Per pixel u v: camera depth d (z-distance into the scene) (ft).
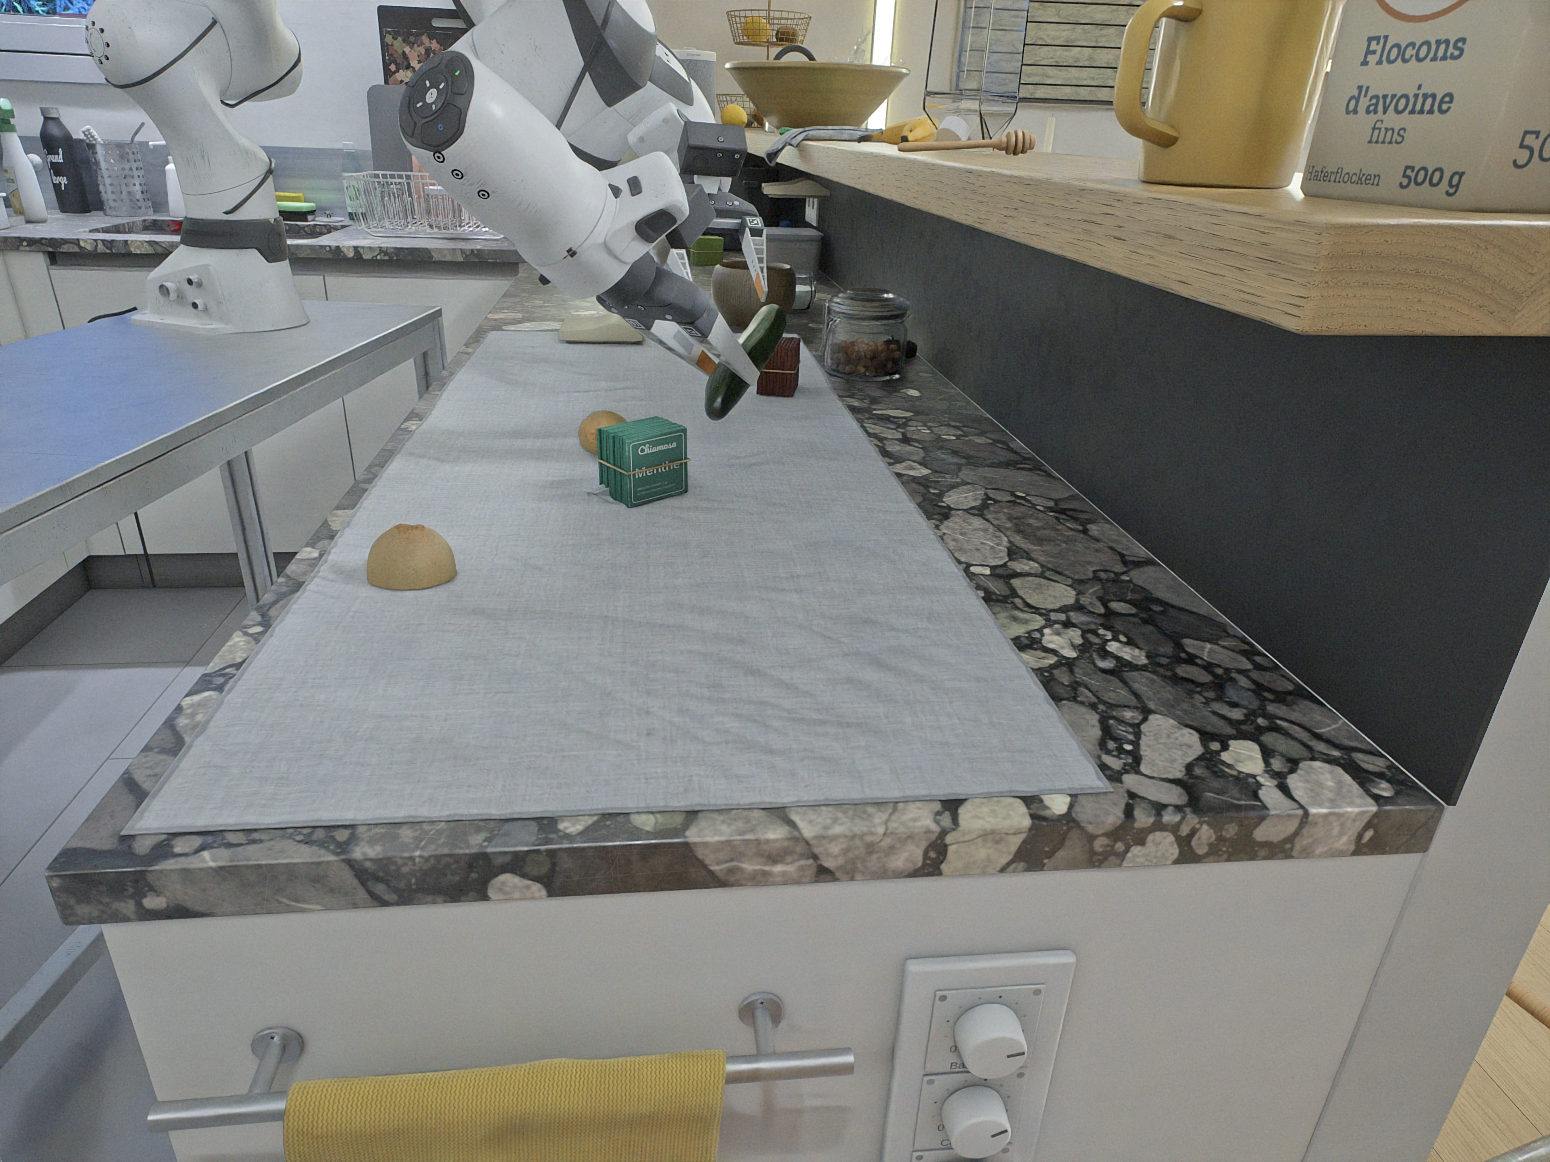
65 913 1.383
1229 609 2.170
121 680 7.322
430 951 1.494
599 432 2.669
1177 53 1.595
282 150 8.957
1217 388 2.201
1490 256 1.137
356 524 2.500
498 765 1.596
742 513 2.659
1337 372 1.822
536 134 2.234
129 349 3.979
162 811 1.469
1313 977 1.739
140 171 8.677
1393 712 1.700
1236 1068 1.823
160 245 7.374
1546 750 1.561
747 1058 1.514
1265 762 1.682
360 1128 1.429
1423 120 1.259
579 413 3.500
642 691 1.816
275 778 1.548
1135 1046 1.766
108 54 3.756
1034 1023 1.665
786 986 1.609
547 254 2.426
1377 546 1.729
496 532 2.482
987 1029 1.588
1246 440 2.098
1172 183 1.658
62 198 8.671
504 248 7.686
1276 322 1.195
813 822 1.496
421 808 1.493
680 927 1.530
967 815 1.524
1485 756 1.552
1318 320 1.146
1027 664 1.962
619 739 1.672
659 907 1.508
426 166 2.213
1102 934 1.638
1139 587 2.314
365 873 1.411
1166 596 2.274
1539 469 1.418
